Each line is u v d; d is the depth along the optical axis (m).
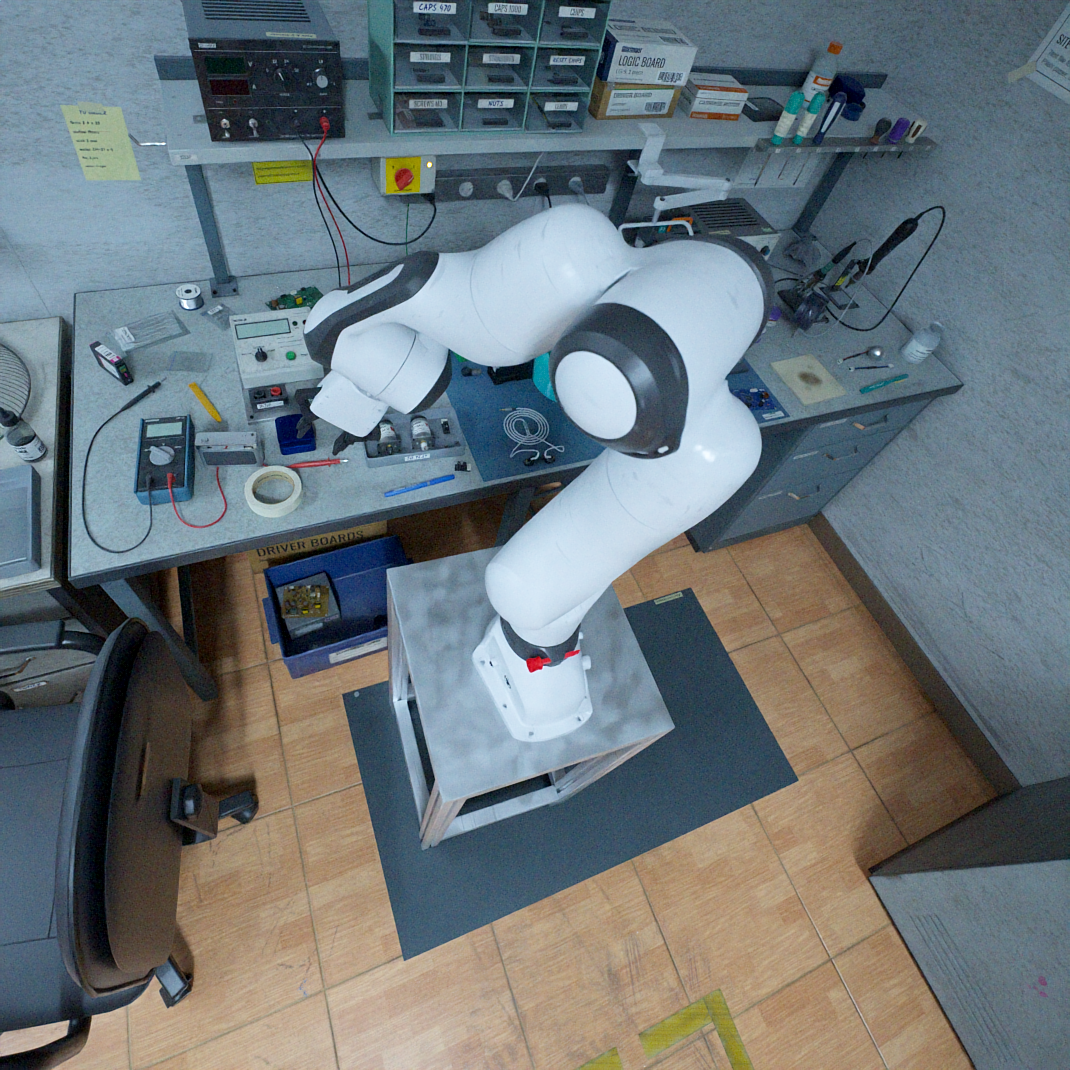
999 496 1.646
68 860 0.617
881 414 1.656
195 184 1.218
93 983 0.665
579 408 0.422
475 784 0.876
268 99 0.963
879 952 1.530
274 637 1.633
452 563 1.077
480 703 0.944
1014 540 1.633
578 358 0.405
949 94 1.549
